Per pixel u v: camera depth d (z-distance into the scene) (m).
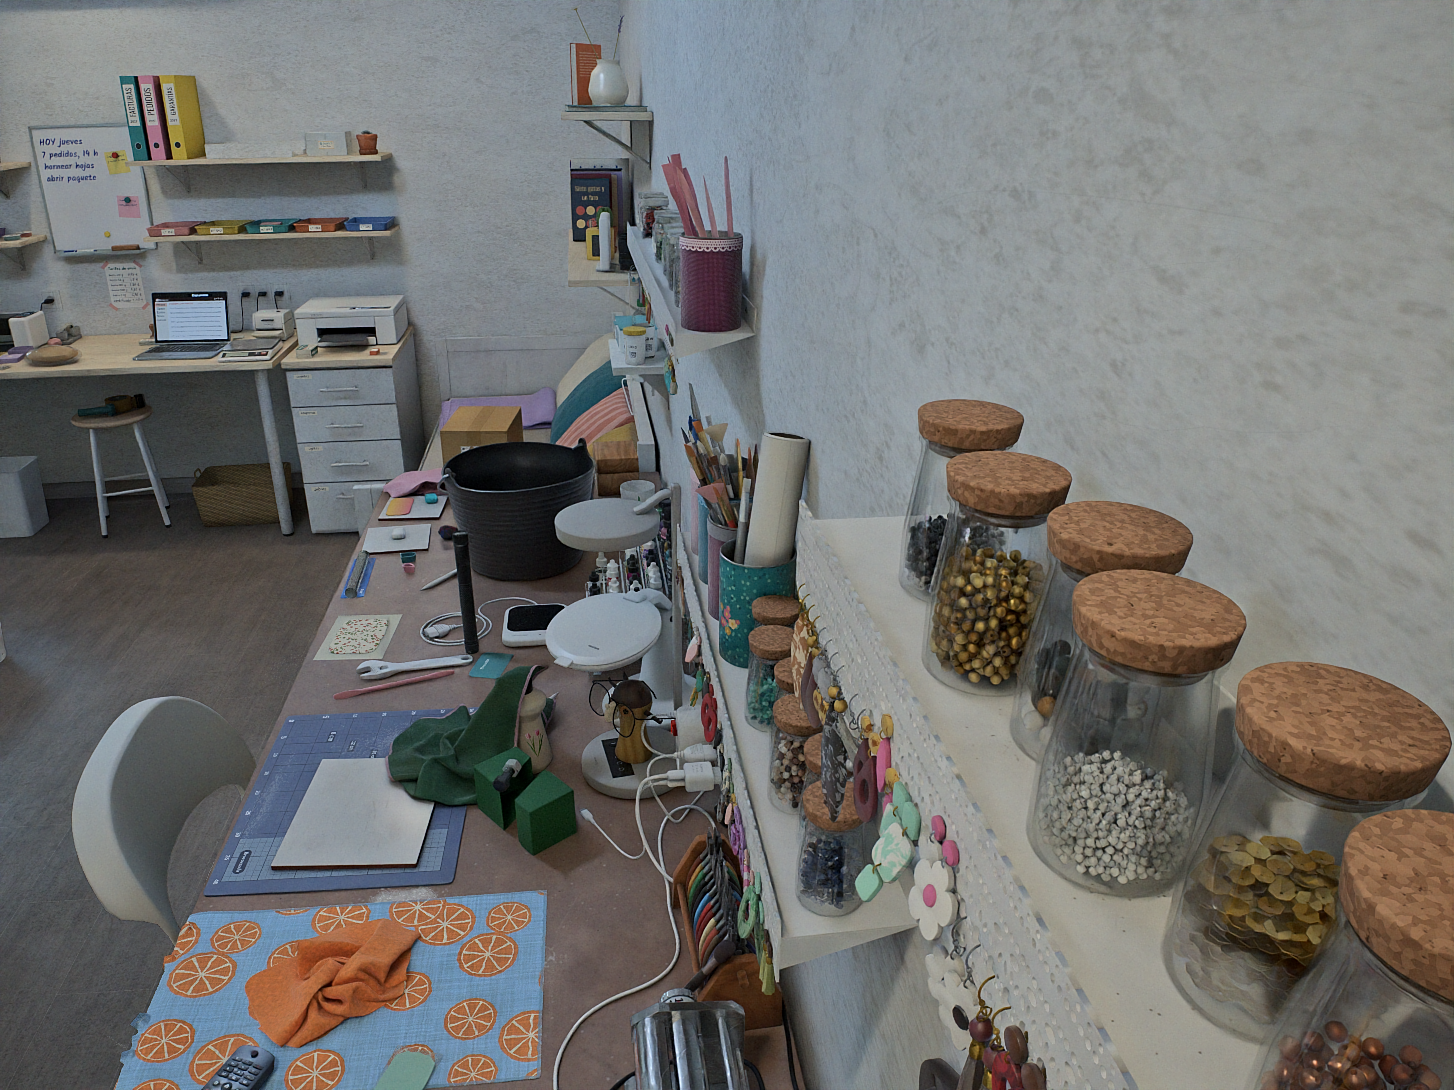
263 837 1.436
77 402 4.493
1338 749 0.217
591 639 1.565
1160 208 0.369
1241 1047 0.246
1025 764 0.355
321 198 4.305
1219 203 0.334
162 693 3.137
